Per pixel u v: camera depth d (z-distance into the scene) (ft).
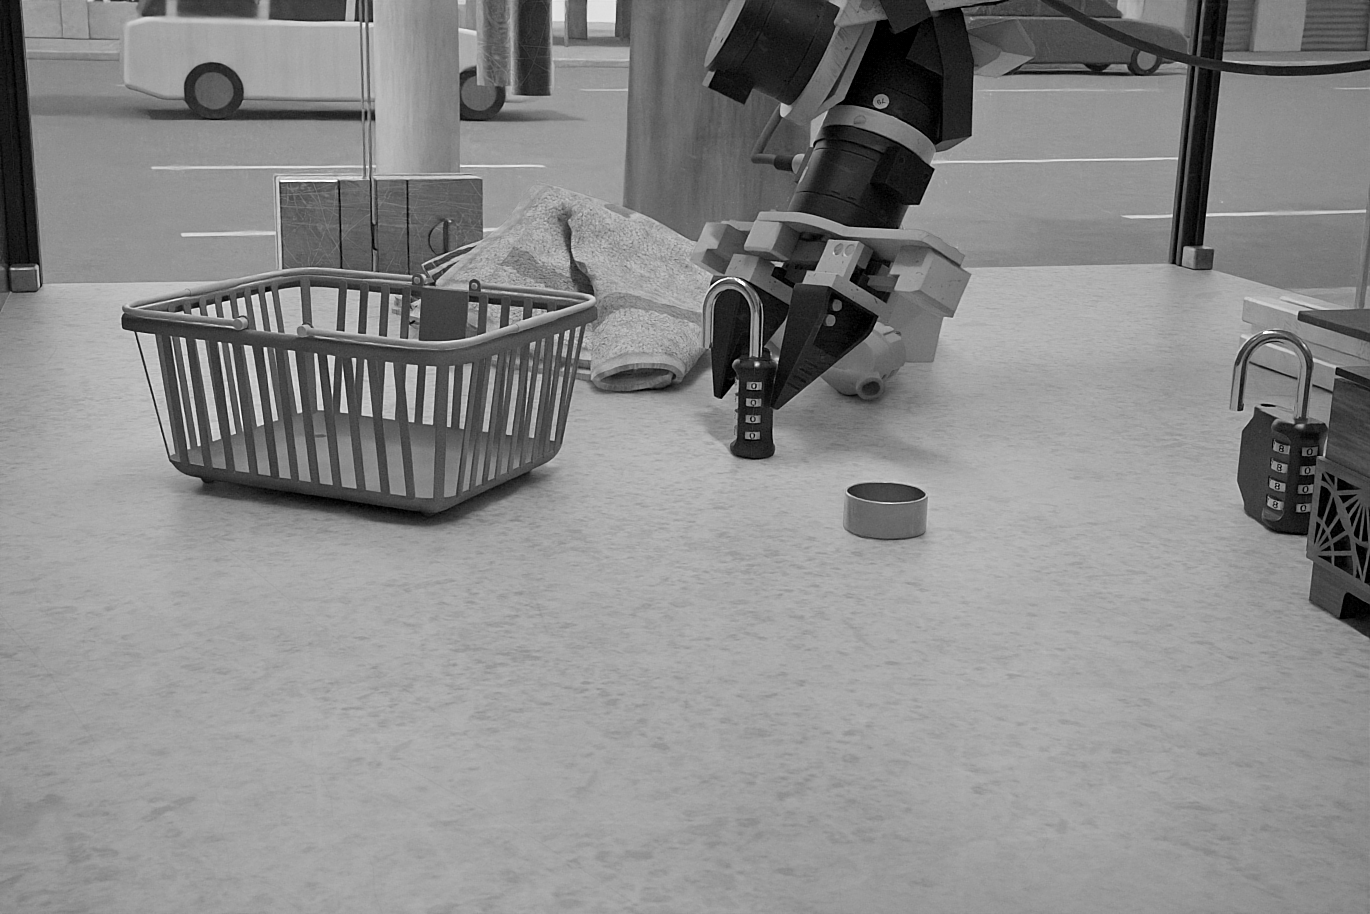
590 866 1.549
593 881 1.524
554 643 2.065
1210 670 2.031
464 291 2.850
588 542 2.440
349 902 1.483
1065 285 4.658
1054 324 4.111
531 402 2.638
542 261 3.656
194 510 2.550
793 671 1.997
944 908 1.493
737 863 1.560
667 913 1.475
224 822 1.618
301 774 1.717
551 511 2.579
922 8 2.832
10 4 4.126
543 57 4.664
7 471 2.728
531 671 1.981
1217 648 2.099
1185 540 2.509
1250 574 2.369
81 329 3.810
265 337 2.479
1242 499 2.719
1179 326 4.115
